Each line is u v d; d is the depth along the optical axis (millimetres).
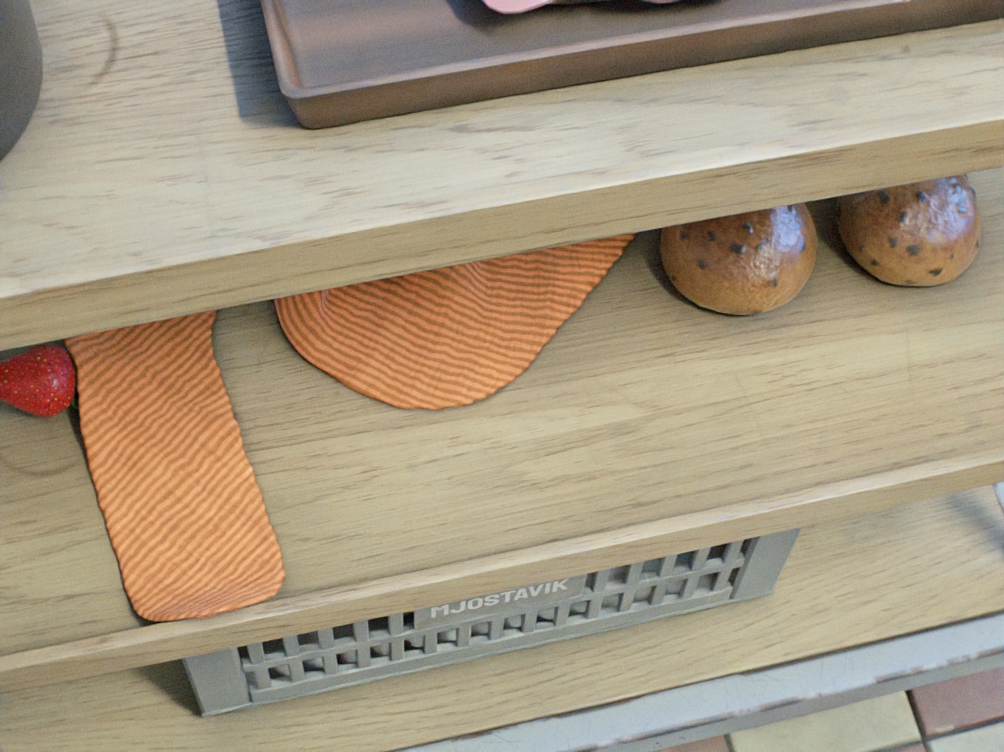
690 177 594
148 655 853
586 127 628
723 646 1198
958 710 1386
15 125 603
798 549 1236
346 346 943
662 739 1182
